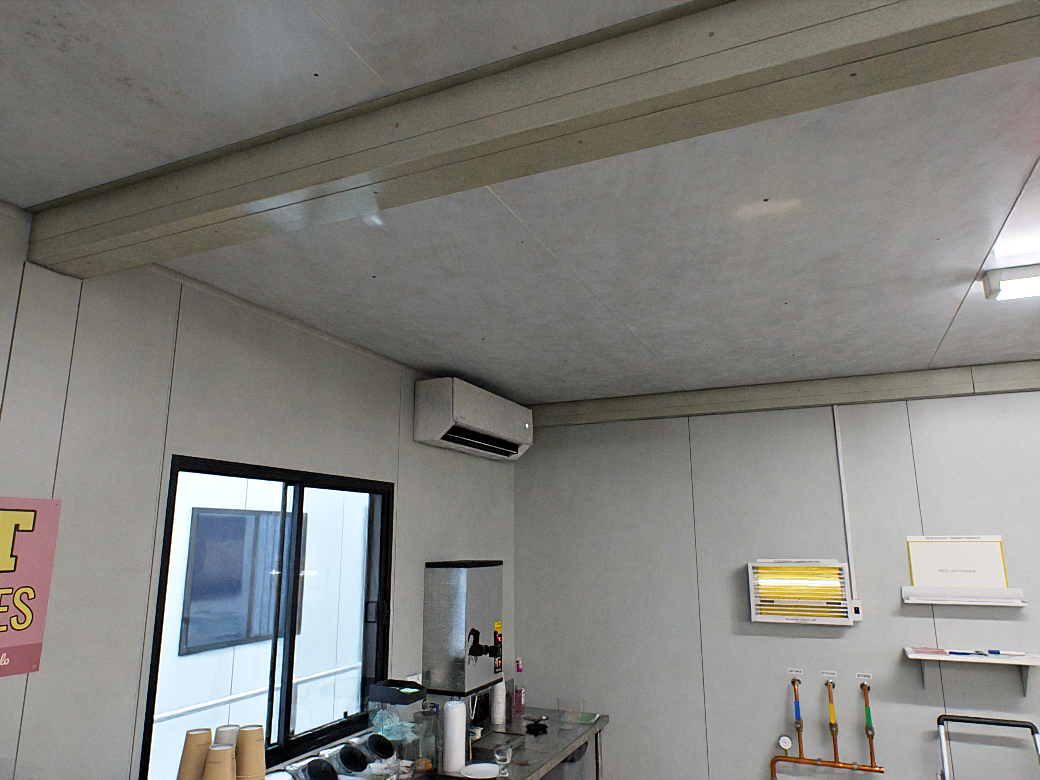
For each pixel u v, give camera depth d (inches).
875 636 136.84
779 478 149.76
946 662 131.31
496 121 49.65
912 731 131.41
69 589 71.85
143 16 45.05
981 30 39.03
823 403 145.97
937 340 118.86
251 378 97.52
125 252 68.57
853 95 44.79
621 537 161.39
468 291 94.72
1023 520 130.67
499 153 51.26
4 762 64.87
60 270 73.07
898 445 141.64
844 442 145.88
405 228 75.65
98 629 74.26
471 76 50.74
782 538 147.21
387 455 125.96
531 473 173.86
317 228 75.60
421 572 132.70
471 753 125.43
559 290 94.52
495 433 147.46
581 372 140.55
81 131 57.62
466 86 51.34
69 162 62.32
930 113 55.56
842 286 93.30
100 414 76.66
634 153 61.16
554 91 48.02
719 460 155.66
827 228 75.92
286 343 104.60
